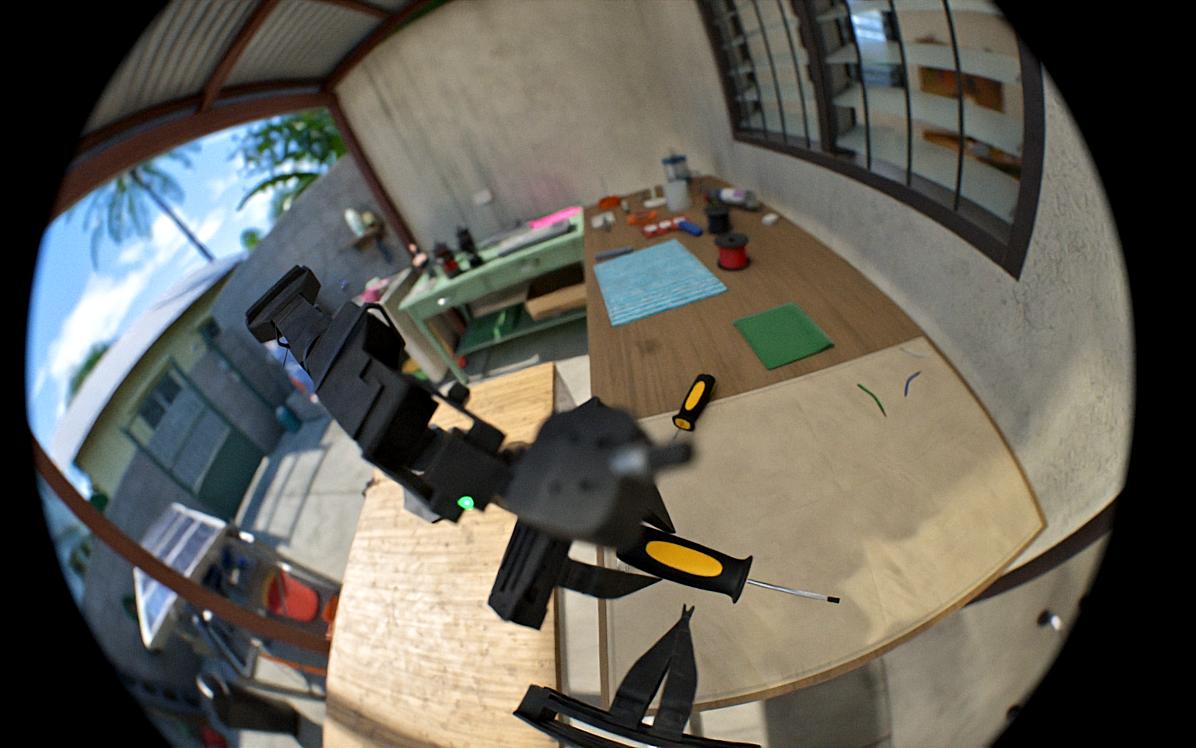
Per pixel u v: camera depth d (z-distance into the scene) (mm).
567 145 1757
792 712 510
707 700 219
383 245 2102
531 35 1245
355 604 420
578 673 850
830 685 518
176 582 321
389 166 1743
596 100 1554
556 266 1708
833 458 358
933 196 305
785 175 796
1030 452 163
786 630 243
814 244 709
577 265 2351
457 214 2043
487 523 484
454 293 1798
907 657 430
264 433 2842
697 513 388
